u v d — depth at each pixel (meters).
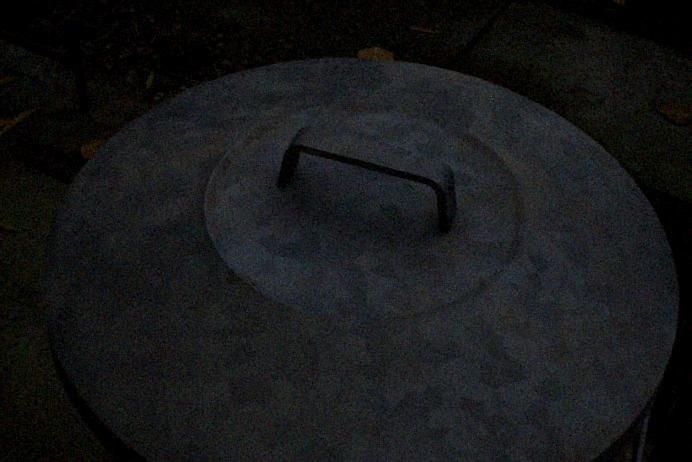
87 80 1.764
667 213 1.590
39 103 1.712
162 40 1.872
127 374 0.616
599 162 0.790
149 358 0.621
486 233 0.684
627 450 1.254
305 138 0.678
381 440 0.586
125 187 0.731
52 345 0.681
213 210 0.690
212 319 0.632
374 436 0.587
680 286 1.473
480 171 0.731
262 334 0.622
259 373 0.608
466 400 0.604
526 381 0.618
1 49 1.831
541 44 1.919
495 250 0.675
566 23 1.982
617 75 1.860
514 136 0.783
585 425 0.609
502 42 1.915
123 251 0.681
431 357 0.616
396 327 0.622
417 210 0.689
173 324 0.633
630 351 0.650
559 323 0.649
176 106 0.815
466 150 0.749
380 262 0.656
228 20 1.926
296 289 0.641
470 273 0.658
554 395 0.616
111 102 1.719
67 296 0.664
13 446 1.209
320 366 0.609
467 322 0.633
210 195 0.699
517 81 1.824
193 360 0.616
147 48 1.851
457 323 0.631
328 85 0.822
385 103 0.791
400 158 0.667
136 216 0.703
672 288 0.706
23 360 1.310
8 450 1.204
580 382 0.626
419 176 0.656
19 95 1.727
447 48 1.890
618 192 0.763
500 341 0.630
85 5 1.956
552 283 0.668
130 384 0.612
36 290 1.402
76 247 0.694
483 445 0.590
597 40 1.944
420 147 0.744
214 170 0.716
